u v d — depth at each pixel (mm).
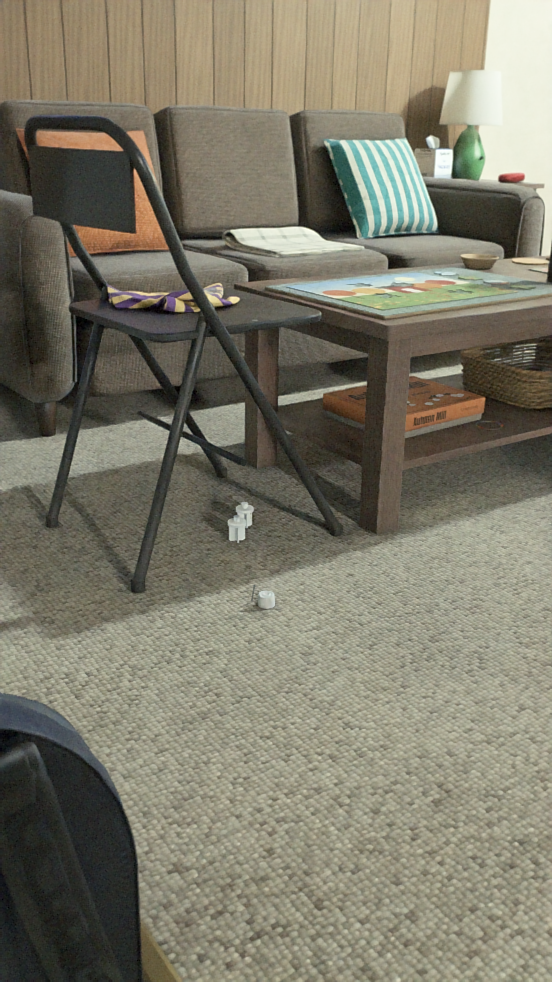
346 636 1495
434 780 1168
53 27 2894
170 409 2665
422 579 1689
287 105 3457
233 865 1028
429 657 1440
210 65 3232
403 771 1183
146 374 2477
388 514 1867
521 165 4256
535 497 2077
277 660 1424
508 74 4034
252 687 1354
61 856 660
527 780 1172
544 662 1433
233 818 1097
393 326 1684
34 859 641
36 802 628
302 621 1537
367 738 1246
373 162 3153
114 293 1714
